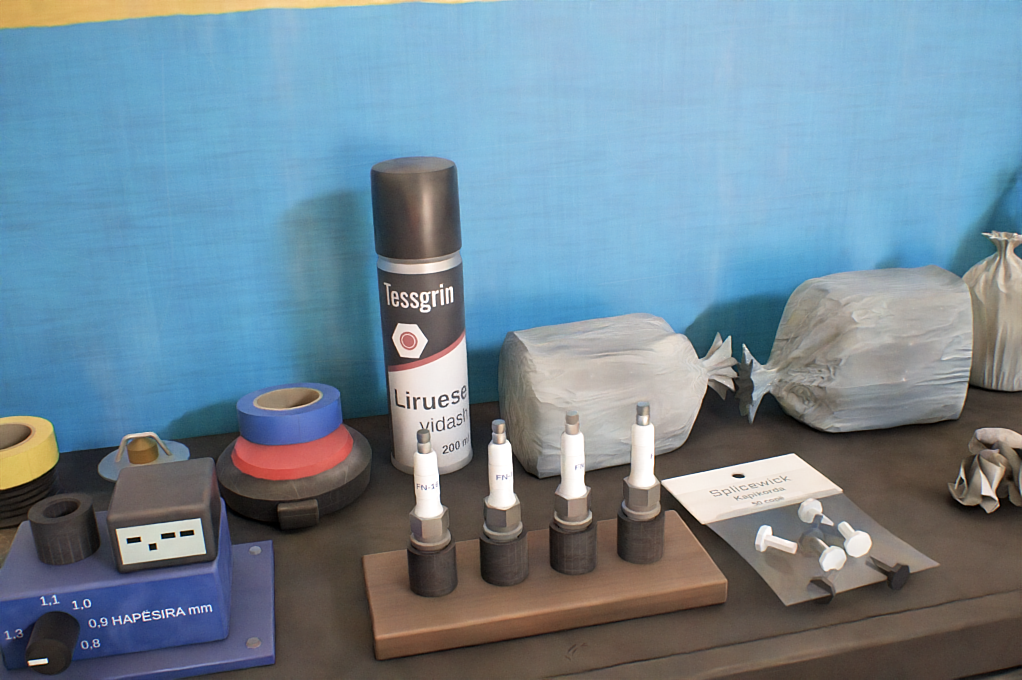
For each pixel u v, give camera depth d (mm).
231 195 630
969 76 716
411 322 581
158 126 607
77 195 610
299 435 582
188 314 650
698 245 713
